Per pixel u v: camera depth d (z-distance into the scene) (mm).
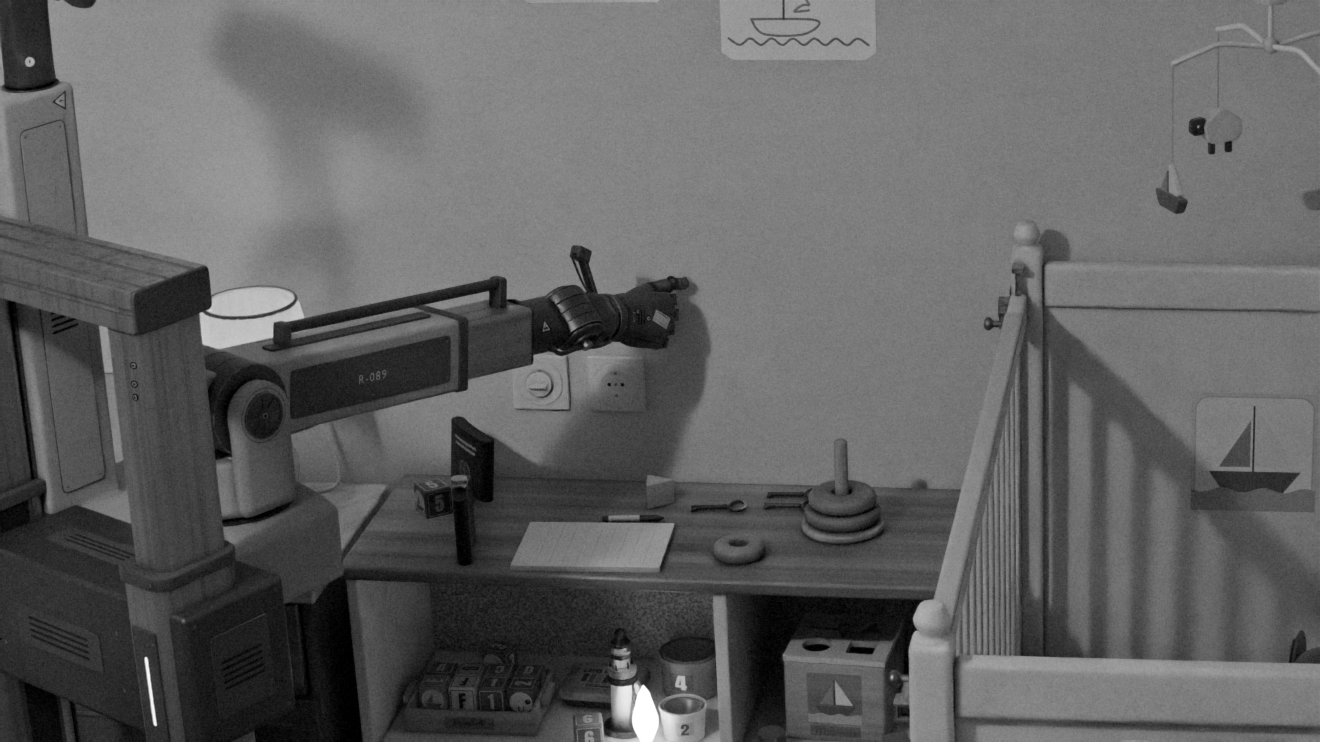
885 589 3714
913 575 3741
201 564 3101
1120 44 3777
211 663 3113
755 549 3794
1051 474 3937
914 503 3968
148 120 4037
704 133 3912
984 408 3433
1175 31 3759
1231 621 3969
